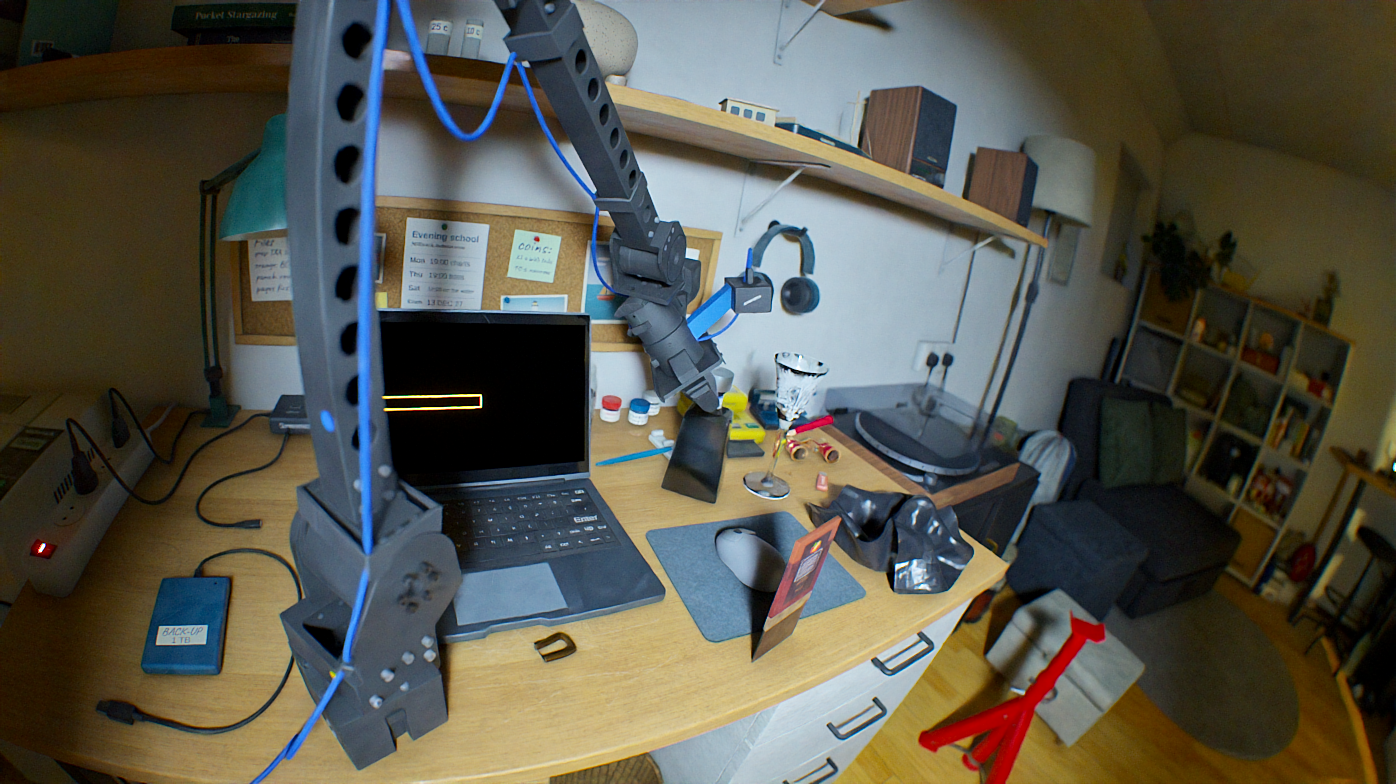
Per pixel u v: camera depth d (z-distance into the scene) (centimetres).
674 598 48.4
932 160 80.8
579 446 64.8
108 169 45.9
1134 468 153.9
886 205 106.1
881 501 63.9
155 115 47.3
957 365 140.8
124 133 45.6
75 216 44.9
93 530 30.6
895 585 51.1
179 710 21.6
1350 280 86.5
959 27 98.9
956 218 103.0
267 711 25.4
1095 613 122.2
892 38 92.0
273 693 27.1
